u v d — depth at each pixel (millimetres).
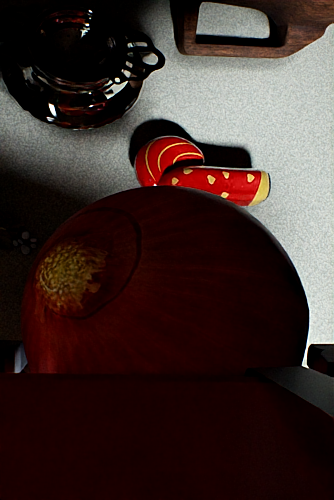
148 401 65
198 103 399
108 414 61
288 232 379
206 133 392
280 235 377
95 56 380
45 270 94
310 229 384
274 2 381
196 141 387
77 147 365
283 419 60
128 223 101
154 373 95
